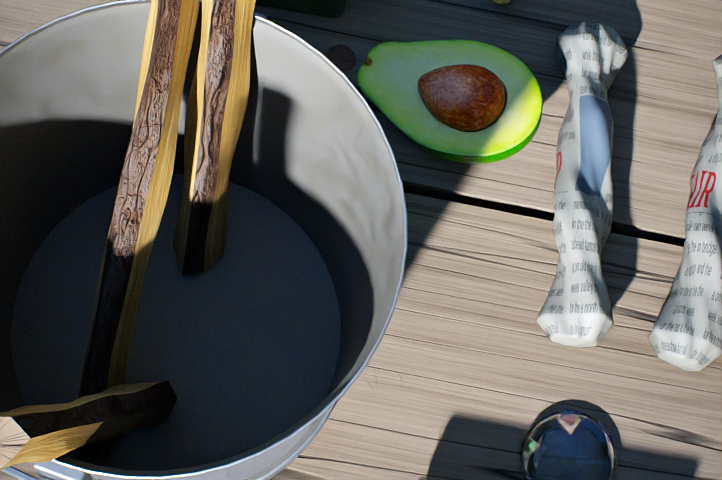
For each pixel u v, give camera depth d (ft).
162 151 2.878
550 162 3.376
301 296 3.224
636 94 3.429
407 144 3.379
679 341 3.158
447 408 3.210
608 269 3.308
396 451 3.181
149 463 3.112
